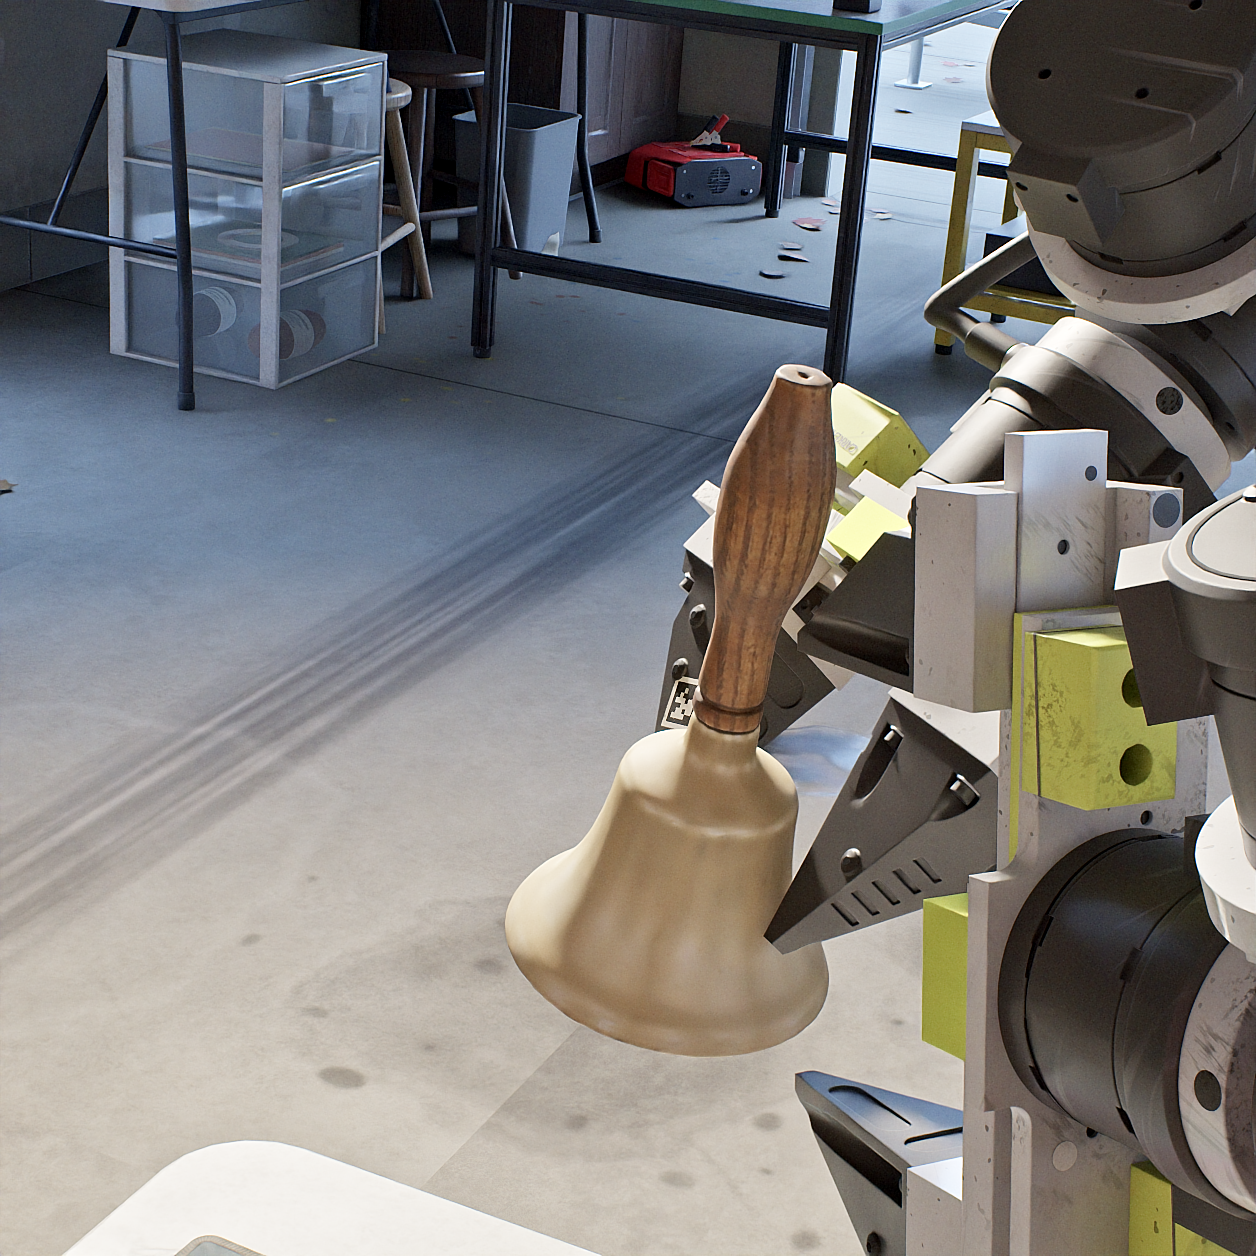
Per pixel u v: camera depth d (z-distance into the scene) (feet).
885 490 1.942
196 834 9.020
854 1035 8.045
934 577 1.532
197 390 14.113
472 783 9.587
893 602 1.596
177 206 13.462
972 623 1.499
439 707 10.236
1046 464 1.503
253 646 10.694
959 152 15.519
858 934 8.682
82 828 8.998
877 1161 1.705
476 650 10.832
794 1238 6.991
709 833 1.837
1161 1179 1.500
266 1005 7.953
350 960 8.257
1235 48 1.678
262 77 13.577
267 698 10.192
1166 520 1.513
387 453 13.300
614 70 19.258
